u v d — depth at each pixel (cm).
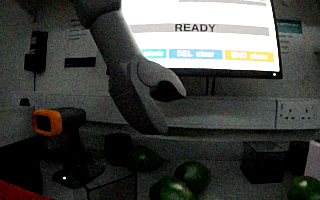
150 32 37.2
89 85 57.5
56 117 27.2
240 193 30.5
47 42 60.6
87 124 58.1
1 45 66.7
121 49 23.9
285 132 46.7
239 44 34.8
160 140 51.6
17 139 33.2
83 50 57.4
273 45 33.9
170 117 48.4
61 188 30.1
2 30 66.5
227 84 49.6
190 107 47.3
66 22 58.8
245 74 34.2
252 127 44.5
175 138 52.8
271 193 29.0
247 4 35.2
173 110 48.2
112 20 23.4
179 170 31.3
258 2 34.9
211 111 46.4
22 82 63.8
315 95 44.5
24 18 63.2
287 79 46.0
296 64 45.3
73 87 58.7
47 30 60.6
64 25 59.0
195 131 51.7
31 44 57.5
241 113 44.9
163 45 36.7
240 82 48.9
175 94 30.3
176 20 36.8
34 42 57.0
